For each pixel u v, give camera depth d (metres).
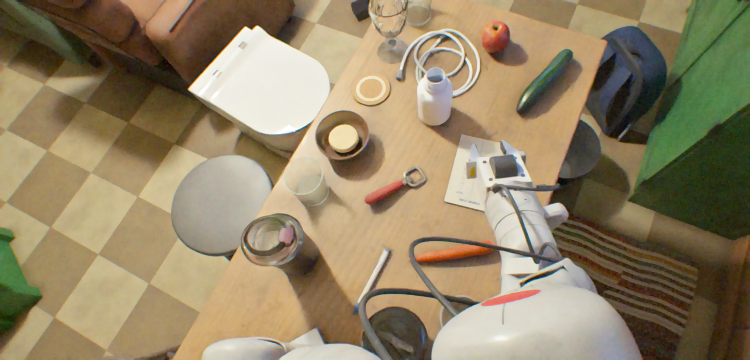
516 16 1.035
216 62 1.701
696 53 1.619
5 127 2.218
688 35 1.838
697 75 1.537
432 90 0.842
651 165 1.621
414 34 1.044
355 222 0.886
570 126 0.918
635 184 1.687
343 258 0.862
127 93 2.223
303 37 2.243
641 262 1.672
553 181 0.878
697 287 1.627
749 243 1.584
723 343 1.482
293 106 1.559
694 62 1.615
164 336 1.754
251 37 1.667
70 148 2.133
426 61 1.012
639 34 1.574
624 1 2.134
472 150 0.714
